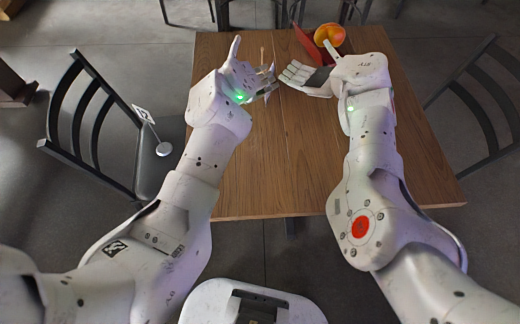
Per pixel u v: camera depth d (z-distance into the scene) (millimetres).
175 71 2010
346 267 1308
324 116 837
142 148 1125
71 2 2481
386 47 1002
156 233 386
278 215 688
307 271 1300
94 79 947
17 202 1488
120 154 1643
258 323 672
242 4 2450
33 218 1441
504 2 2444
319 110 849
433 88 1908
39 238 1387
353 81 534
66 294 250
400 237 277
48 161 1620
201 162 420
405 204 382
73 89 1922
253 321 678
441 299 226
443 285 235
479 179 1544
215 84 440
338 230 351
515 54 2086
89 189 1526
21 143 1688
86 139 1701
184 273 361
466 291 224
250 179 728
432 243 295
